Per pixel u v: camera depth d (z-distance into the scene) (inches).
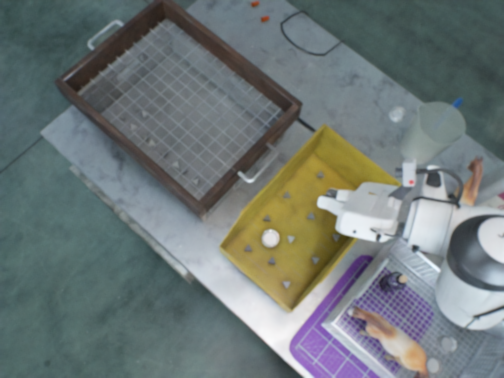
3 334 66.87
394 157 42.40
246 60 36.79
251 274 35.25
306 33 46.53
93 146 41.31
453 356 36.78
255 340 68.27
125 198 39.85
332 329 35.48
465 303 20.71
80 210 73.57
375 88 44.77
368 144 42.71
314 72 45.04
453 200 23.85
